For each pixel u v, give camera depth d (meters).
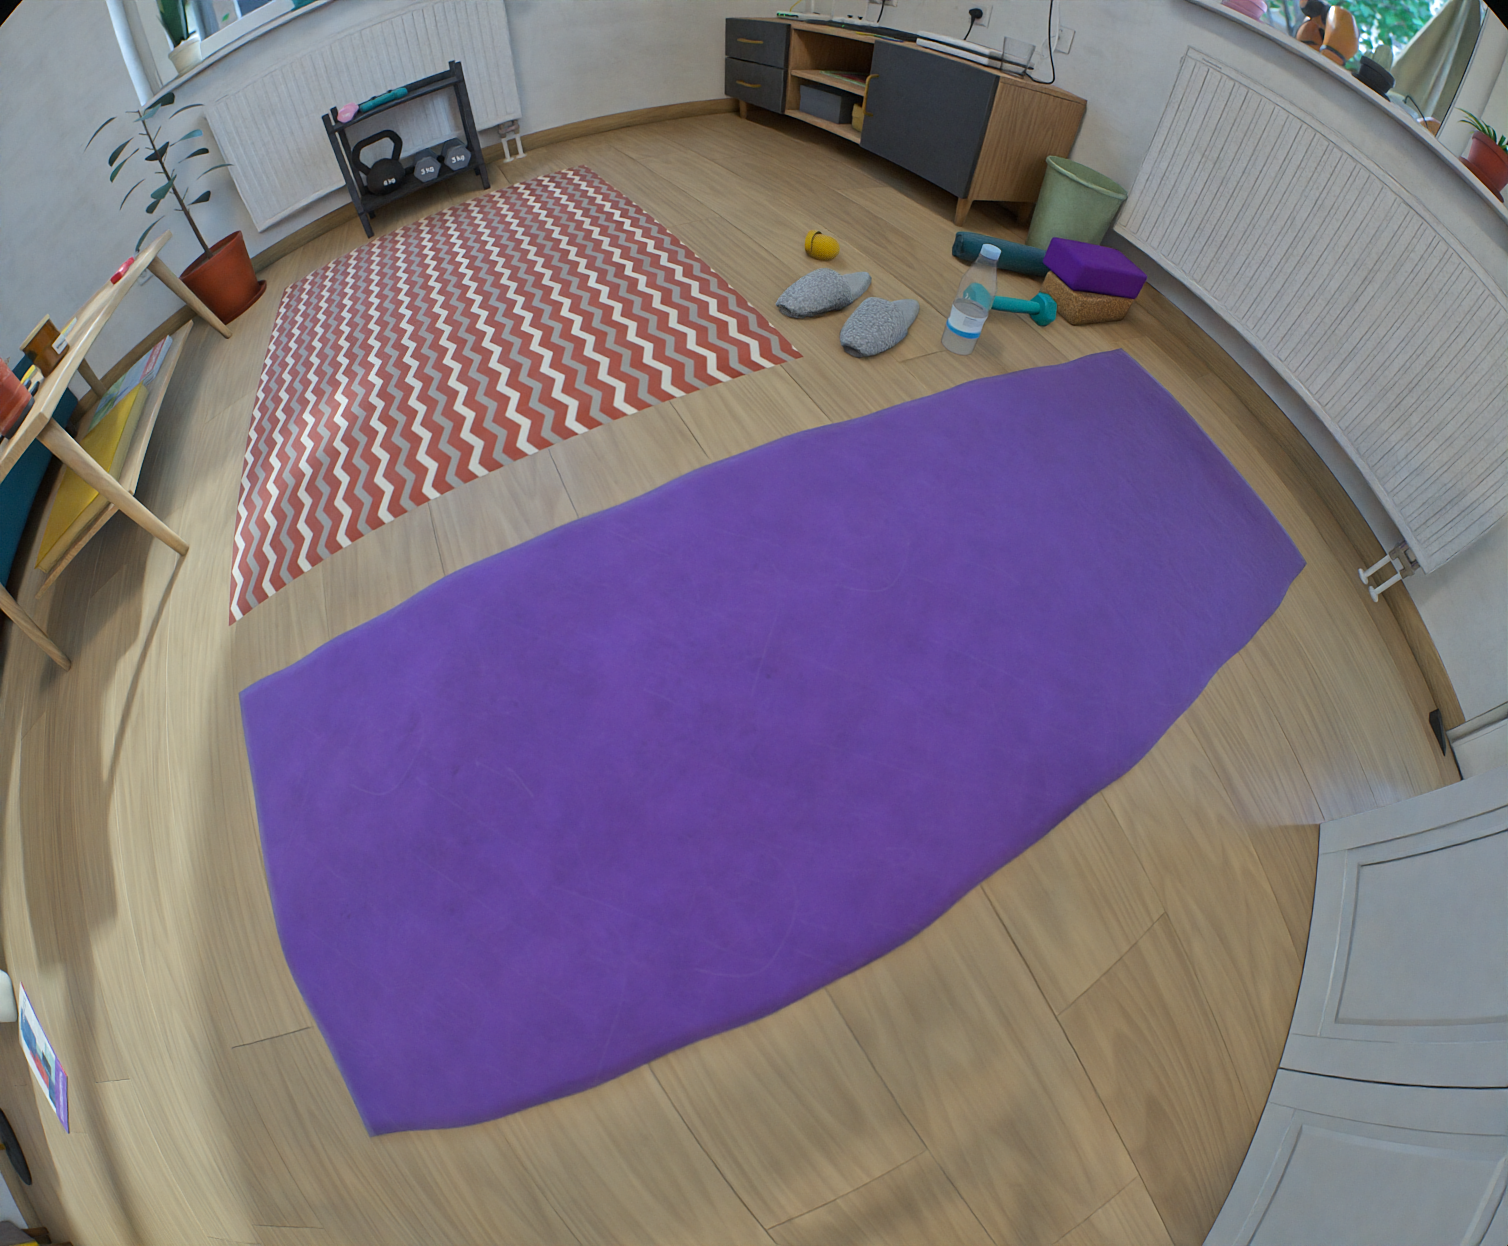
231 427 0.771
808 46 1.055
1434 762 0.536
